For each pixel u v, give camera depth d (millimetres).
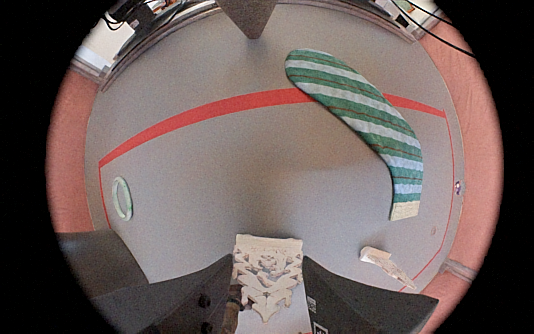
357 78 107
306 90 108
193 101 111
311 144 112
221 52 112
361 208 112
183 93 111
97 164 107
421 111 115
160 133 110
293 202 111
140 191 109
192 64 111
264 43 113
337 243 111
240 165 111
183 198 110
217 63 112
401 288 111
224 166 111
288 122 112
